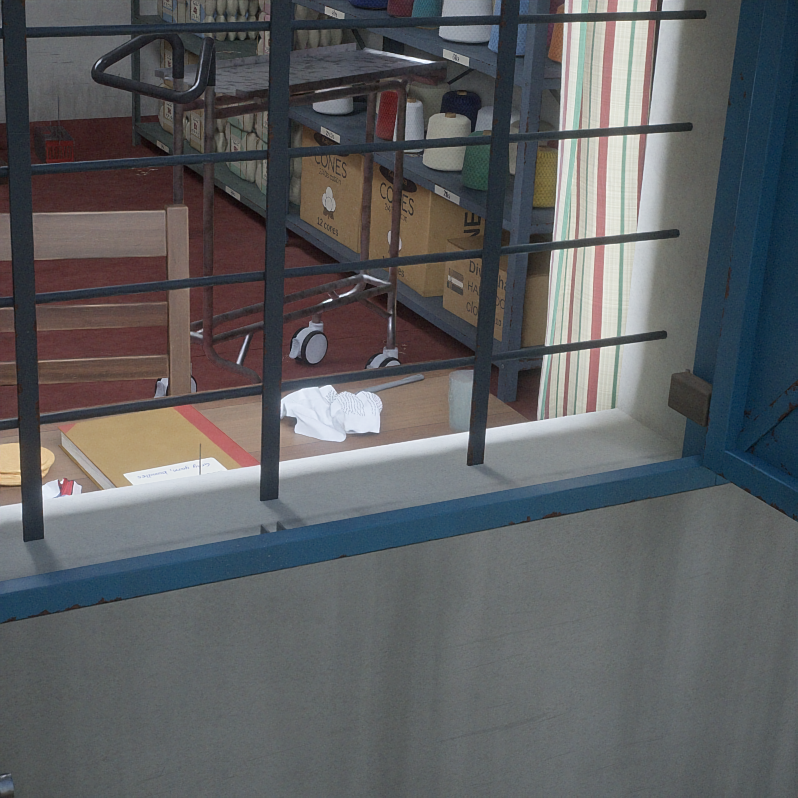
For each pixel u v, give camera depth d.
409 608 1.605
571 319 1.979
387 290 4.551
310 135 5.556
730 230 1.661
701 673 1.844
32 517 1.534
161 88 3.668
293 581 1.525
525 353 1.748
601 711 1.789
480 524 1.606
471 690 1.685
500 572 1.644
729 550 1.792
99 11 6.938
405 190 4.986
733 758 1.927
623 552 1.716
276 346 1.591
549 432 1.862
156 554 1.466
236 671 1.532
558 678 1.739
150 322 2.929
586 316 1.944
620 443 1.842
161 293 5.237
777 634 1.882
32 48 6.861
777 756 1.965
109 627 1.448
